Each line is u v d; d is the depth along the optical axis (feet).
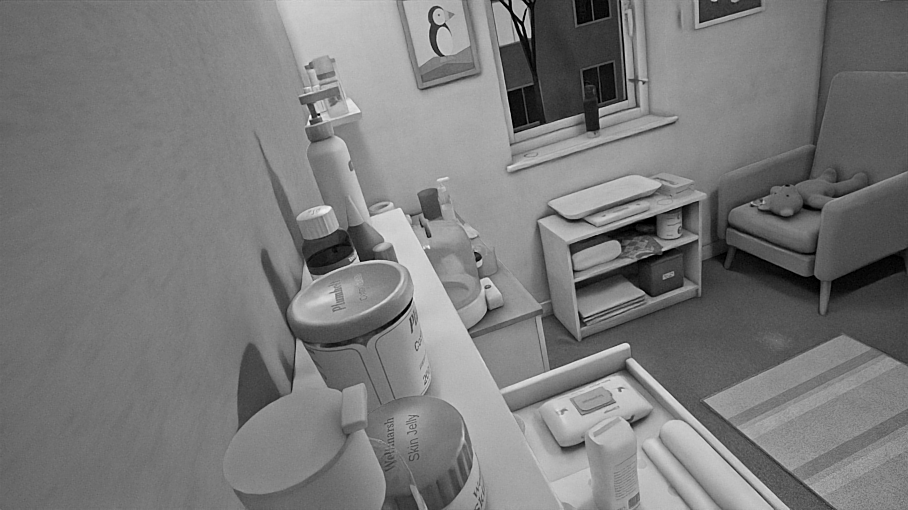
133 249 0.671
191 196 0.965
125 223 0.672
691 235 8.014
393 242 1.955
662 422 2.919
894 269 7.864
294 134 3.283
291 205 2.179
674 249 8.323
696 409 6.354
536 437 3.051
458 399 1.039
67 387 0.461
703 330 7.696
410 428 0.742
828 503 4.856
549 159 7.764
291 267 1.728
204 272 0.904
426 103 7.046
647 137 8.167
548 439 3.014
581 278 7.692
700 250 8.069
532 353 4.705
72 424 0.451
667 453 2.575
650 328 8.059
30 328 0.438
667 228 7.990
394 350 0.951
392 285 0.973
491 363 4.628
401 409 0.786
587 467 2.766
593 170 8.164
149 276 0.692
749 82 8.230
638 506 2.410
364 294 0.967
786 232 7.254
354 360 0.923
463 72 6.936
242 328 1.012
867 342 6.635
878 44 7.429
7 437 0.377
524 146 8.239
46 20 0.629
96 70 0.729
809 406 5.938
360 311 0.908
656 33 7.707
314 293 1.028
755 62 8.104
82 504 0.430
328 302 0.974
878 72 7.214
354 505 0.307
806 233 7.005
